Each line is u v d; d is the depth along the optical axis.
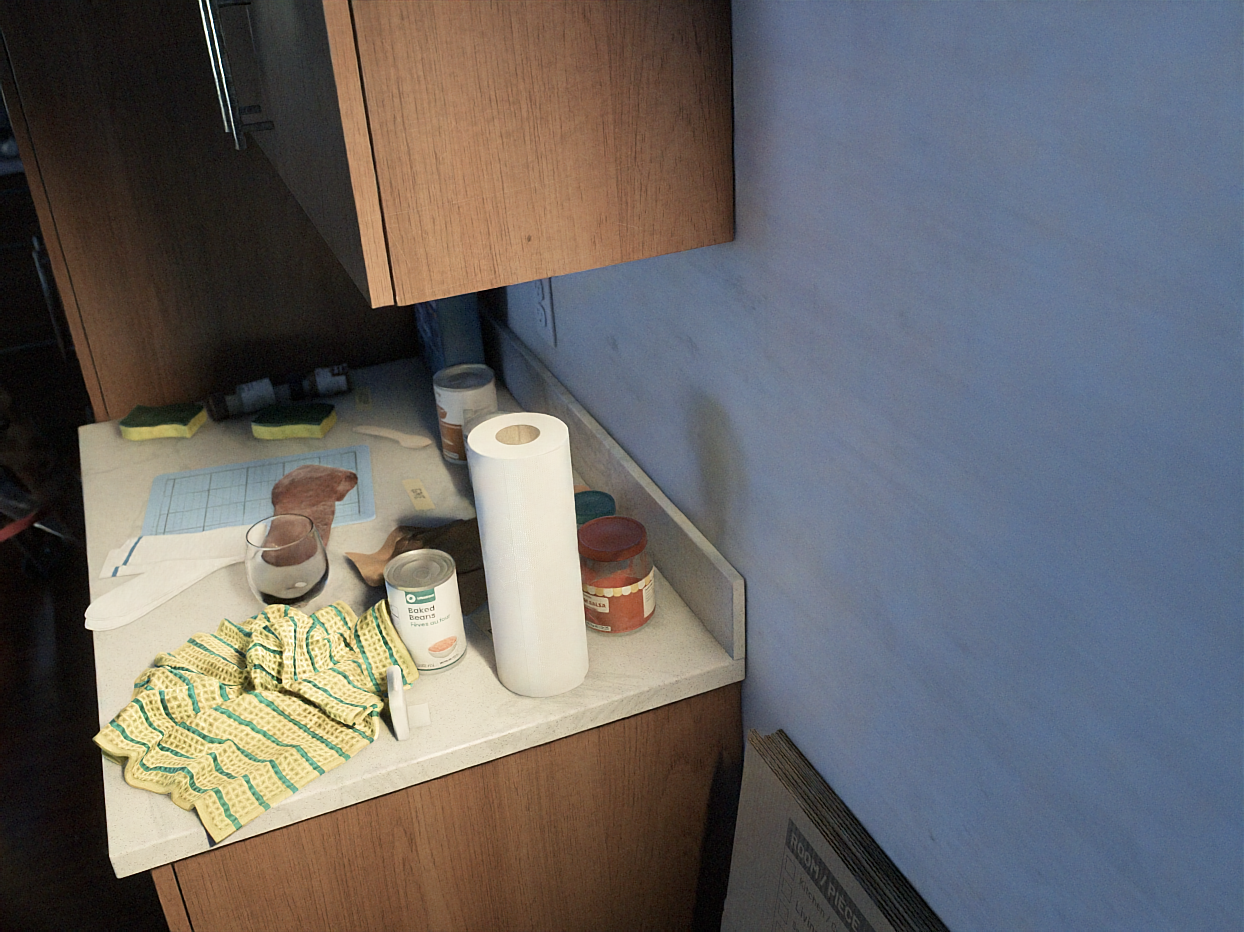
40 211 1.798
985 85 0.764
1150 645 0.743
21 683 2.891
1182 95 0.626
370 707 1.261
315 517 1.631
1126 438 0.721
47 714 2.786
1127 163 0.671
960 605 0.925
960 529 0.902
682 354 1.312
